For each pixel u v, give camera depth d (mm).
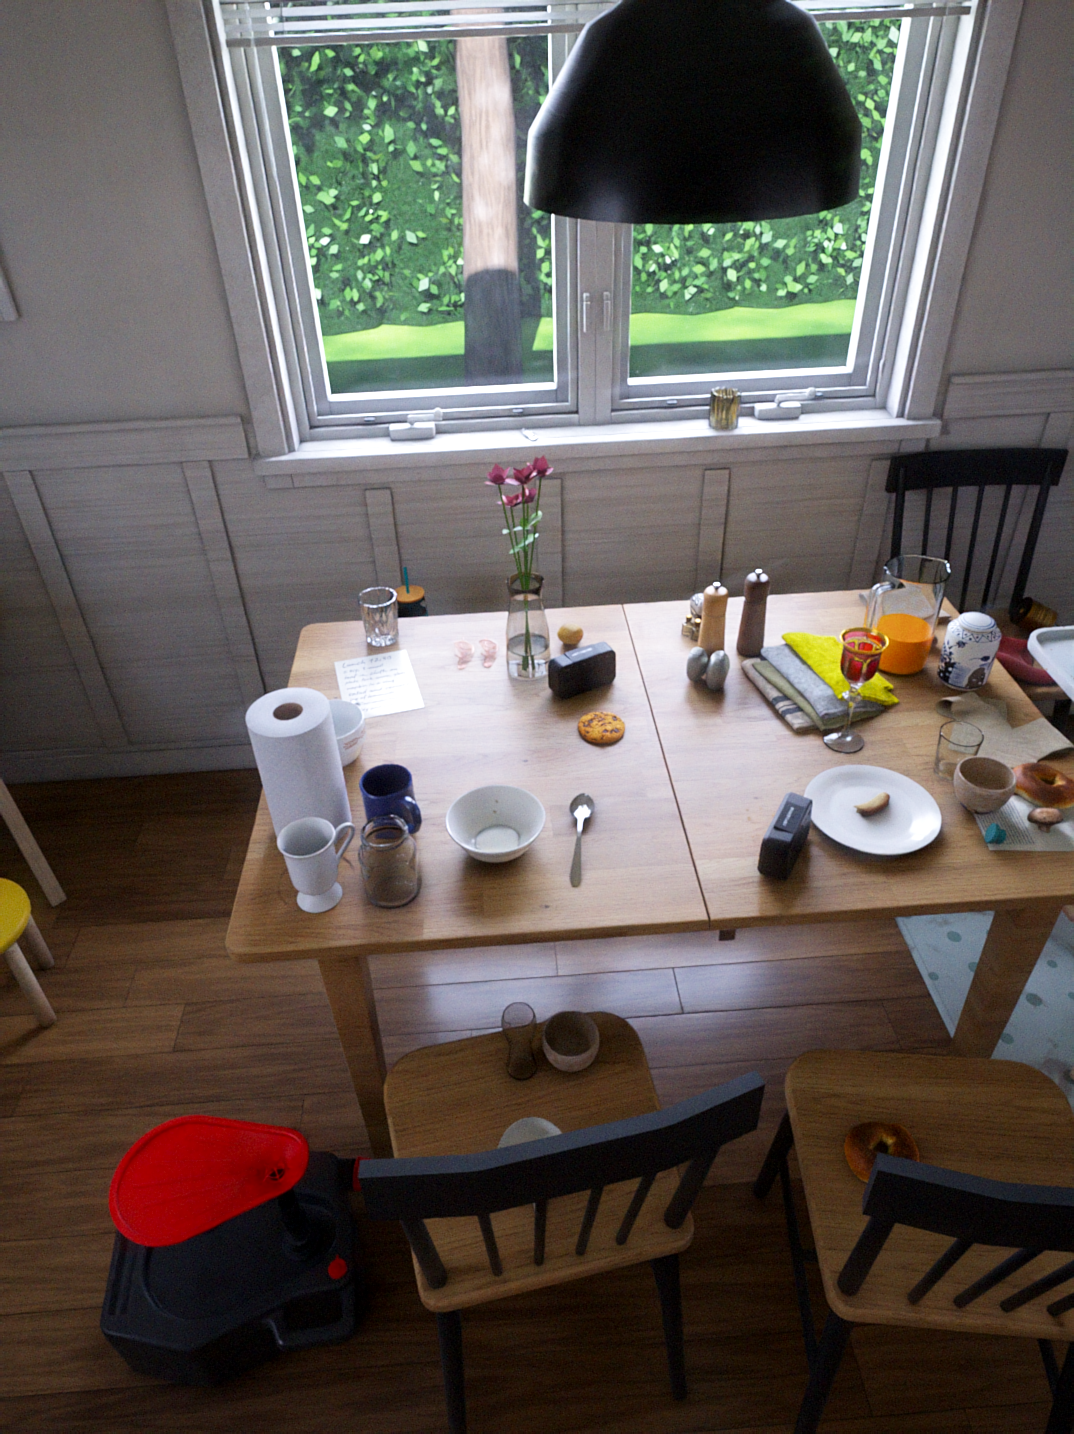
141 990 2228
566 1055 1520
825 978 2189
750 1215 1772
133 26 1810
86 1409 1562
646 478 2411
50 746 2791
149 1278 1579
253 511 2399
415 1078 1510
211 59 1835
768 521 2503
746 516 2490
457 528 2460
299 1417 1543
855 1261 1149
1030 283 2188
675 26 1019
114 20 1803
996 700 1768
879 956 2233
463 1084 1499
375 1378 1582
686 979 2200
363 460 2292
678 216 1055
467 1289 1260
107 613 2544
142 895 2469
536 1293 1678
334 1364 1601
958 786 1518
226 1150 1508
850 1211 1323
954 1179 932
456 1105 1471
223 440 2278
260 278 2083
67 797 2790
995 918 1613
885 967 2208
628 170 1049
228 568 2477
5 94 1861
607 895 1423
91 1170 1885
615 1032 1565
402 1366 1595
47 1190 1856
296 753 1406
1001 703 1760
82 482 2328
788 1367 1575
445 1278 1257
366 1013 1576
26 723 2738
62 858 2588
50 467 2291
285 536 2444
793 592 2635
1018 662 2268
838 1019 2101
